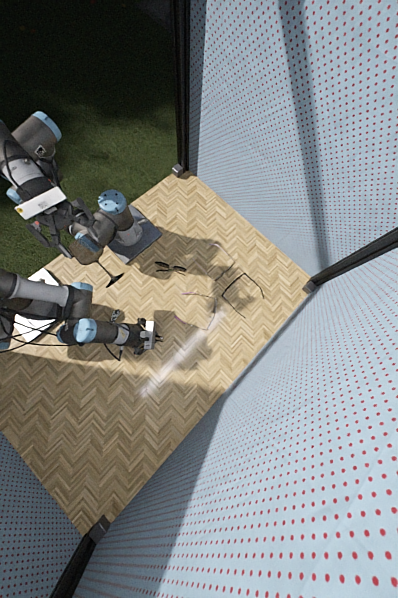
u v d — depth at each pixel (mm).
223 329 846
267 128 616
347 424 263
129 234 834
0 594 436
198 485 428
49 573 521
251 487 309
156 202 969
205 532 313
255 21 470
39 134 506
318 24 407
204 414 762
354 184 555
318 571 177
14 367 749
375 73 398
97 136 2082
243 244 952
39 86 2182
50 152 560
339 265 728
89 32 2445
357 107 448
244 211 951
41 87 2180
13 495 587
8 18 2376
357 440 237
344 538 180
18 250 1723
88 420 727
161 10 2660
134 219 839
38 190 439
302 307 826
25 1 2480
